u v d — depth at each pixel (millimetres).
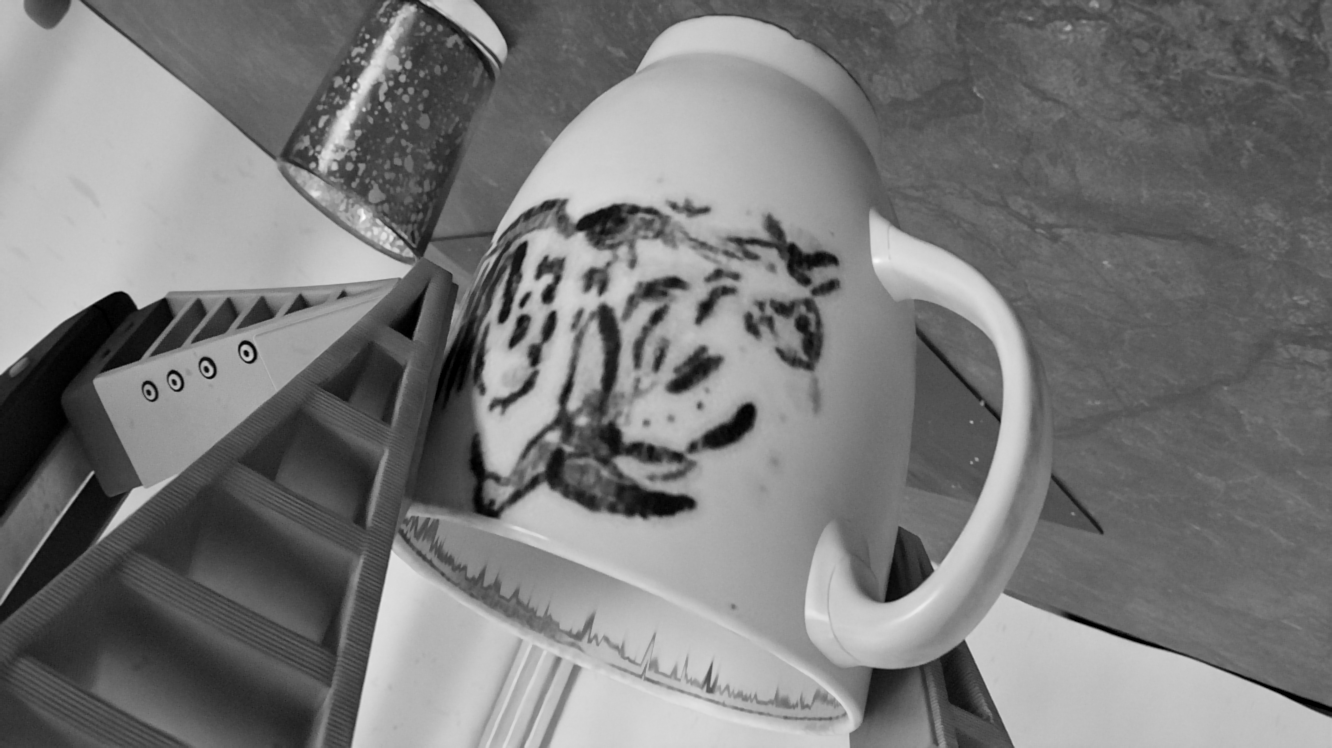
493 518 99
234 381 188
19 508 181
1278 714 560
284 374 184
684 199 110
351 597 82
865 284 114
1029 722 696
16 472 188
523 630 150
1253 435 323
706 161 112
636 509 97
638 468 99
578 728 1011
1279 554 390
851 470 108
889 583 131
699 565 97
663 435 100
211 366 187
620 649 152
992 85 257
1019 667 722
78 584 68
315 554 85
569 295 107
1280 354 272
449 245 751
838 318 110
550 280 110
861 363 111
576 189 115
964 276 106
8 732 63
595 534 96
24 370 203
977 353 409
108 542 71
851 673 107
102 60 737
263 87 654
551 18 362
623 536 96
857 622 97
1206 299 275
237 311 205
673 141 114
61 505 192
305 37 521
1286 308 251
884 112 298
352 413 95
